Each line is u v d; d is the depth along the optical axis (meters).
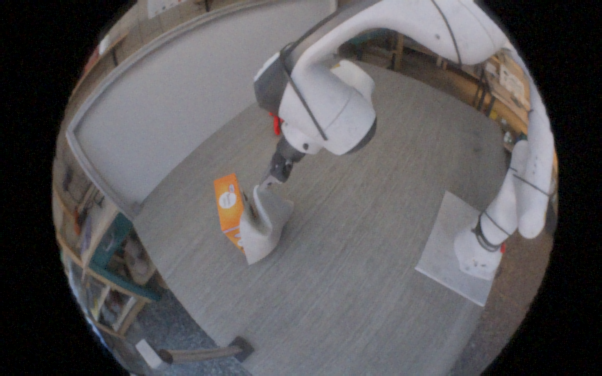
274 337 0.463
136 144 0.624
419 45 3.369
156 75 0.554
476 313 0.402
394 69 2.586
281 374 0.397
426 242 0.571
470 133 0.832
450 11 0.102
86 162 0.405
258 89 0.247
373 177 0.723
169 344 0.981
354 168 0.751
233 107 0.962
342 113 0.256
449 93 2.430
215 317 0.495
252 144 0.866
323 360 0.417
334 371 0.394
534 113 0.143
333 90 0.247
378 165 0.751
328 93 0.245
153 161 0.730
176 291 0.537
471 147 0.777
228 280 0.560
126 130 0.557
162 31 0.794
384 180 0.712
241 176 0.773
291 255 0.594
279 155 0.435
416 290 0.495
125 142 0.574
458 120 0.891
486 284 0.436
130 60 0.398
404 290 0.502
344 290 0.525
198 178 0.789
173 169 0.837
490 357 0.534
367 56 2.412
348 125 0.264
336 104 0.251
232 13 0.632
